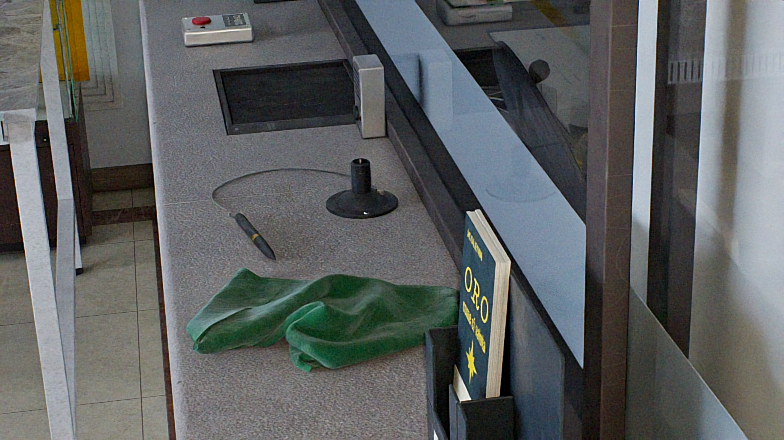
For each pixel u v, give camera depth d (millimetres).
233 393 1334
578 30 2338
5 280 3943
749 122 1012
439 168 1775
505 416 1102
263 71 2238
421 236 1639
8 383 3426
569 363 1325
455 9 2408
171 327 1463
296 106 2087
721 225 1082
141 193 4480
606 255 1044
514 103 1592
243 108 2087
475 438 1105
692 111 1013
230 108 2089
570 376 1303
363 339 1394
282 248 1622
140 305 3778
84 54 4421
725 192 1068
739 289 1060
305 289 1444
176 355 1406
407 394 1322
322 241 1636
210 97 2112
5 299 3836
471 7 2407
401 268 1565
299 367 1365
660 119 1043
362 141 1925
